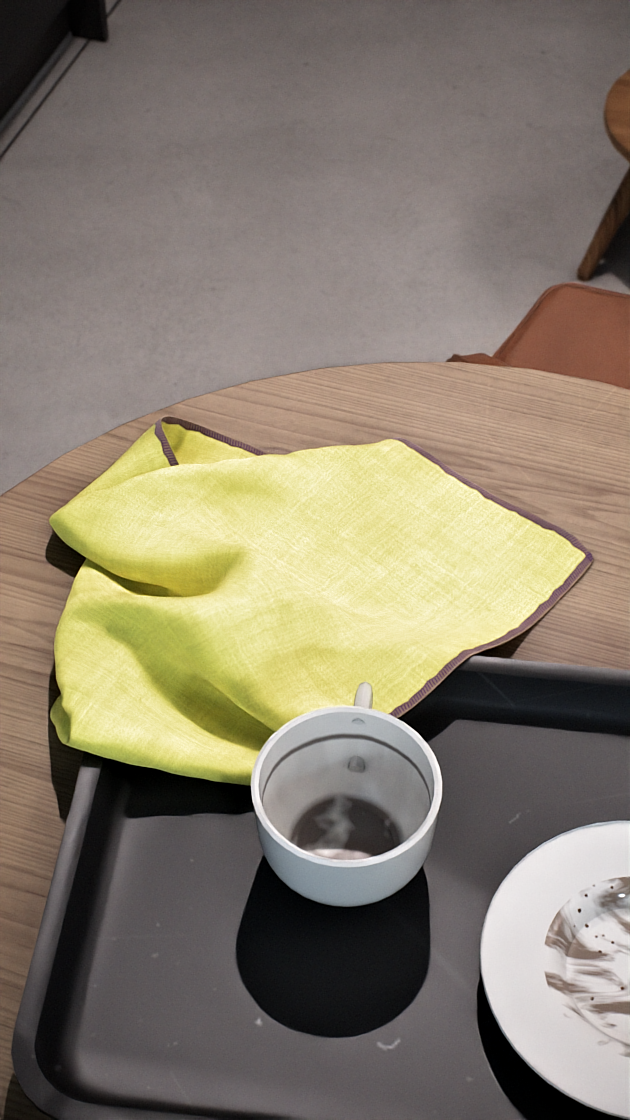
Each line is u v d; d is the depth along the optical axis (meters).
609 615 0.958
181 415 1.058
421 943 0.826
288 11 3.224
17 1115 0.775
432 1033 0.796
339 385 1.075
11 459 2.487
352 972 0.816
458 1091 0.779
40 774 0.891
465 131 2.986
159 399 2.565
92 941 0.825
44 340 2.648
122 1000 0.807
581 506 1.010
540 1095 0.777
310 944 0.826
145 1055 0.790
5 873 0.854
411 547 0.987
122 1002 0.807
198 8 3.231
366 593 0.965
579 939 0.819
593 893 0.825
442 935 0.829
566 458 1.035
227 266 2.758
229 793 0.880
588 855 0.836
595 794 0.879
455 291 2.719
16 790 0.885
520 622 0.950
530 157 2.939
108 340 2.647
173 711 0.894
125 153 2.947
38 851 0.862
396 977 0.814
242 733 0.897
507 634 0.940
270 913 0.836
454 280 2.736
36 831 0.869
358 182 2.896
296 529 0.993
